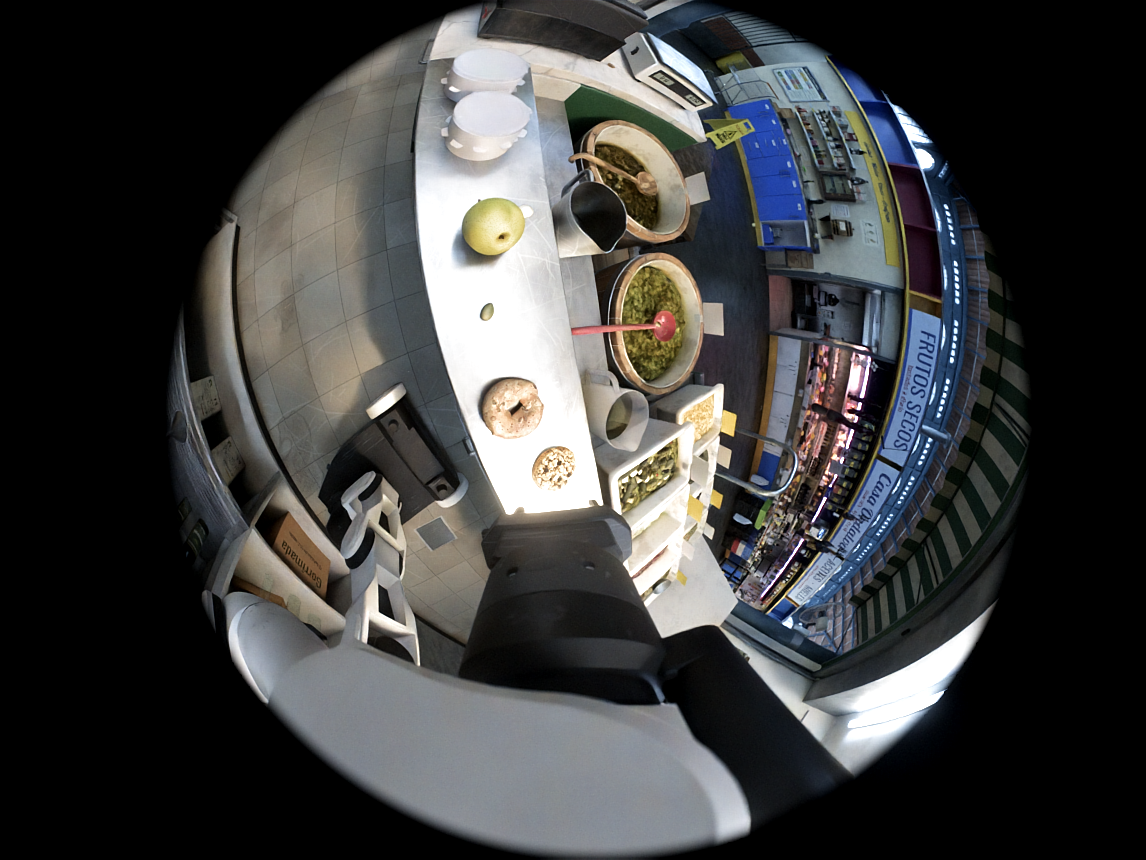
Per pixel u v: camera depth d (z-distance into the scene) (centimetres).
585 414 45.0
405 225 64.4
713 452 96.4
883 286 153.5
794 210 186.8
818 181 144.6
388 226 59.4
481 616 7.3
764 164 171.1
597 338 53.6
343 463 65.7
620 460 55.3
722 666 5.1
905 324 137.7
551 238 30.7
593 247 32.8
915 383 146.4
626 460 54.8
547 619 6.4
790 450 125.0
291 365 48.5
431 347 93.5
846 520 294.5
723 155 169.0
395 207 56.9
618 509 53.1
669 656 6.1
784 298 399.6
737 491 477.2
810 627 982.1
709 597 89.7
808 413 367.1
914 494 476.0
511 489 39.7
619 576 10.3
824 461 431.8
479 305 28.4
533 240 29.3
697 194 52.3
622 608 7.7
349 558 36.4
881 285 154.7
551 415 40.6
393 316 77.7
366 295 66.0
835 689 40.2
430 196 18.1
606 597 8.1
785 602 479.7
